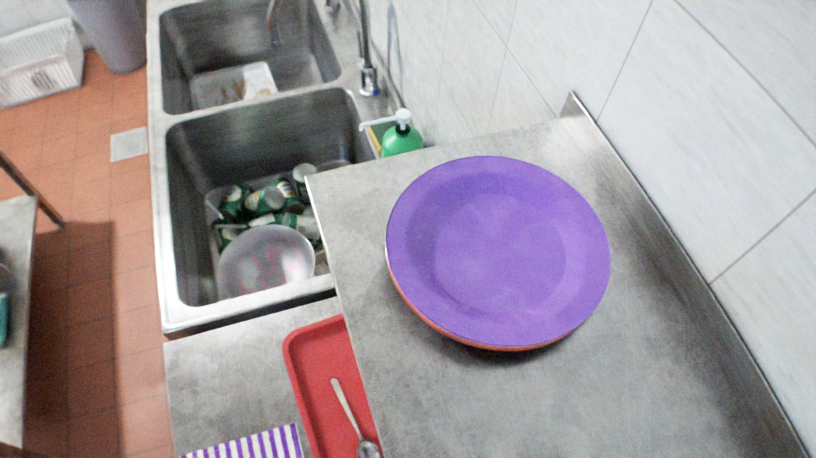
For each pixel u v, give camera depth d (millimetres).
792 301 312
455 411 376
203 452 834
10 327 1636
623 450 361
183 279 1060
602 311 419
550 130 528
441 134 969
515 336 378
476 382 388
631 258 447
